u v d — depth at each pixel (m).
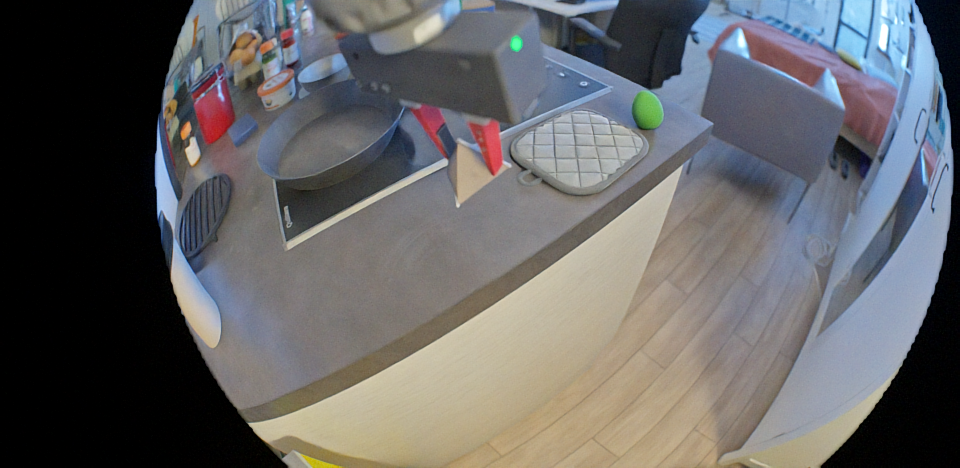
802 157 1.315
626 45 1.436
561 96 0.515
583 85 0.542
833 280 1.034
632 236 0.537
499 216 0.339
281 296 0.233
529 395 0.704
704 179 1.795
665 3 1.262
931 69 0.357
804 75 1.997
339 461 0.293
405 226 0.321
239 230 0.279
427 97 0.195
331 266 0.273
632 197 0.397
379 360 0.226
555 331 0.534
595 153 0.402
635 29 1.369
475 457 0.740
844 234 1.228
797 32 2.648
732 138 1.527
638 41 1.433
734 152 2.006
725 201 1.668
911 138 0.622
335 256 0.282
